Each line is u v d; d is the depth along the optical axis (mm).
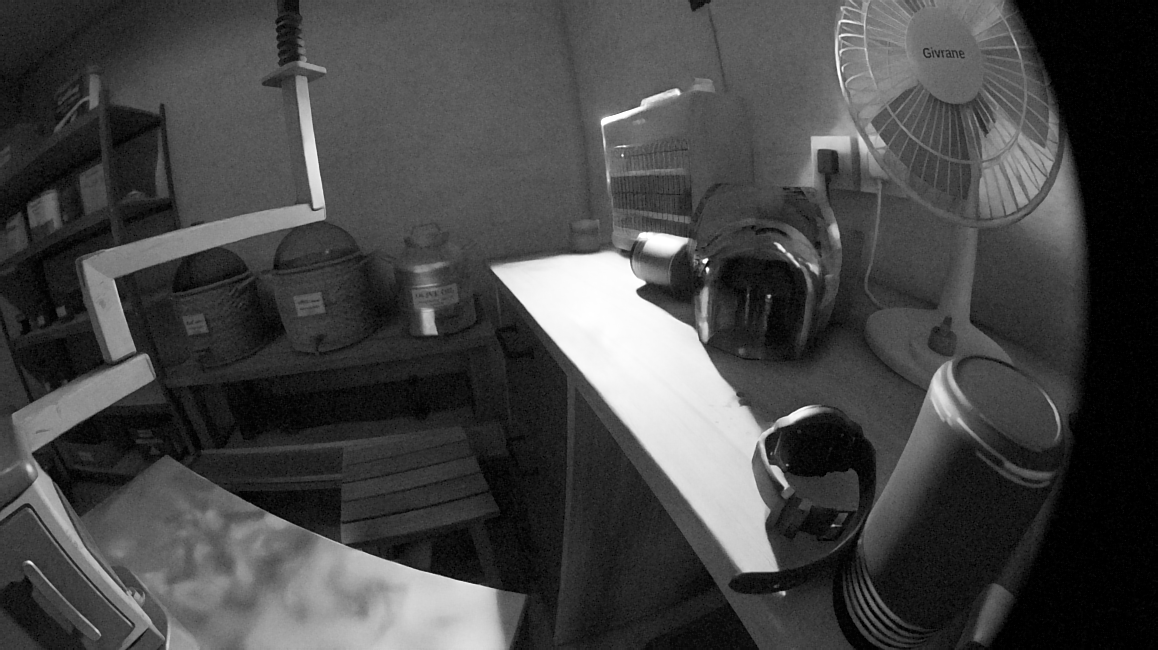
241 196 1325
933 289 227
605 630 598
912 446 55
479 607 226
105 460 1235
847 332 249
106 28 968
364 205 1389
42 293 1296
